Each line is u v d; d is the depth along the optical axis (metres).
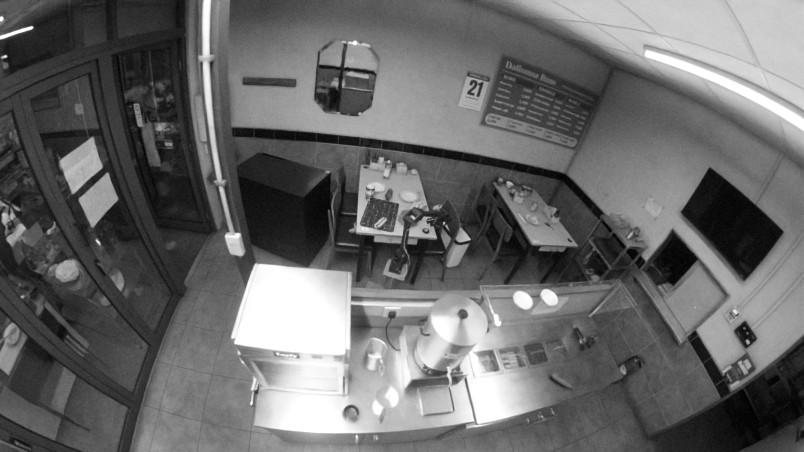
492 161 3.351
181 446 1.075
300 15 2.032
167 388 1.345
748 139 1.135
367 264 2.939
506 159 3.364
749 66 0.465
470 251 3.357
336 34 2.216
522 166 3.450
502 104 2.874
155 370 1.400
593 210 3.052
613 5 0.861
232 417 1.402
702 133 1.595
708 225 1.518
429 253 2.651
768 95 0.477
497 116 2.964
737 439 1.277
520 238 3.952
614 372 1.392
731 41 0.438
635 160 2.430
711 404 1.129
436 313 1.038
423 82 2.646
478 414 1.129
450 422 1.096
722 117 1.362
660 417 1.579
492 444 1.656
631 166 2.488
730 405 1.739
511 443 1.669
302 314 0.876
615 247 2.633
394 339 1.418
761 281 0.999
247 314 0.811
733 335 1.152
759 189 1.069
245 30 1.997
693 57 0.825
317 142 2.895
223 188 0.774
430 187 3.487
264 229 2.528
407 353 1.228
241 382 1.634
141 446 0.914
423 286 2.863
